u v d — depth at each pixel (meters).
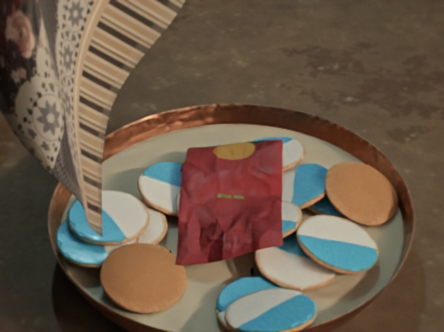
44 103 0.612
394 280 1.184
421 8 1.754
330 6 1.765
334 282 1.116
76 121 0.743
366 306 1.073
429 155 1.391
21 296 1.170
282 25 1.709
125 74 0.791
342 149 1.325
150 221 1.187
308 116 1.346
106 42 0.761
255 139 1.349
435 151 1.399
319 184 1.211
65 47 0.722
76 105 0.745
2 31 0.606
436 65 1.593
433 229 1.260
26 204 1.313
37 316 1.143
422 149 1.404
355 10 1.751
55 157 0.638
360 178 1.216
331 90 1.535
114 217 1.158
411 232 1.154
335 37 1.672
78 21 0.731
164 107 1.501
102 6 0.742
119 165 1.304
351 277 1.123
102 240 1.124
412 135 1.432
